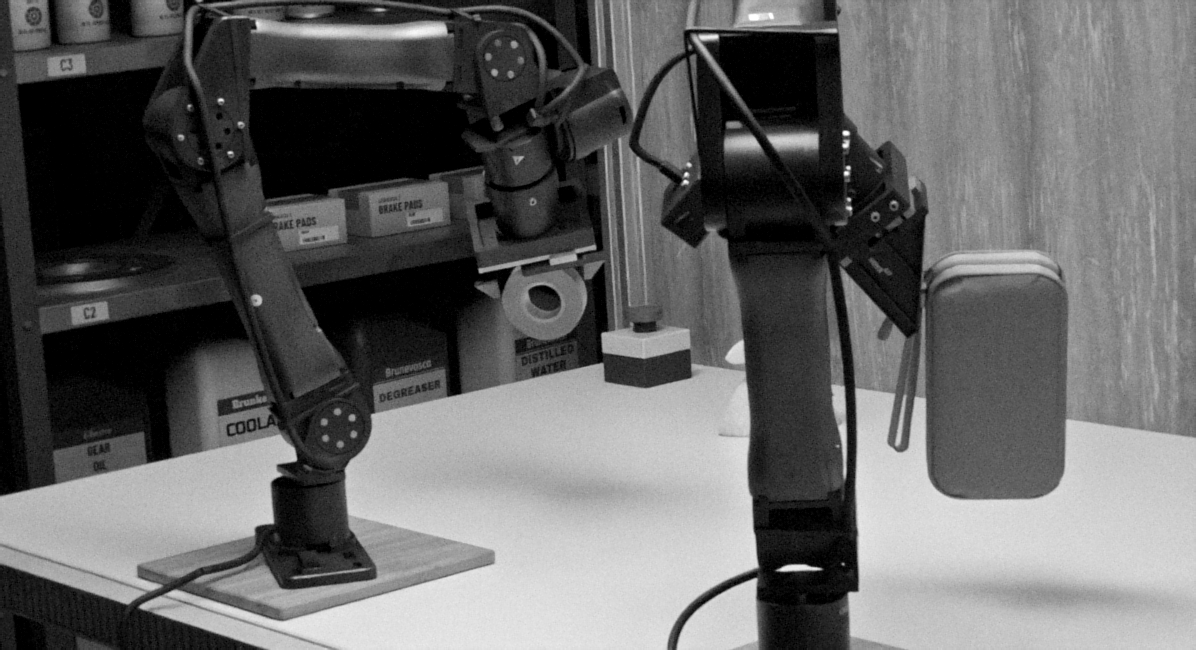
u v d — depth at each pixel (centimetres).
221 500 250.8
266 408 359.0
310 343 218.1
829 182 163.3
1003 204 264.5
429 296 839.8
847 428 171.3
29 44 326.1
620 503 240.4
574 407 282.8
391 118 990.4
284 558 219.9
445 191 371.0
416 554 222.6
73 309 325.5
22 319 320.9
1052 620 197.0
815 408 173.2
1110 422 258.8
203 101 209.3
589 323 337.0
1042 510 228.6
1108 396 258.5
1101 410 259.4
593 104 225.4
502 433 272.3
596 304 340.6
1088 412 260.7
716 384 290.1
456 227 369.8
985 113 264.4
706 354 300.4
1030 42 258.6
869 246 190.4
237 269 213.7
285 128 955.4
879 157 191.8
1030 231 262.5
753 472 176.3
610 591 212.3
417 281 870.9
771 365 171.4
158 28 337.8
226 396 354.5
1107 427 258.0
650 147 301.8
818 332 170.2
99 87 894.0
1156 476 237.7
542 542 228.6
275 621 209.5
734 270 167.7
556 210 229.1
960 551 217.4
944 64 267.3
